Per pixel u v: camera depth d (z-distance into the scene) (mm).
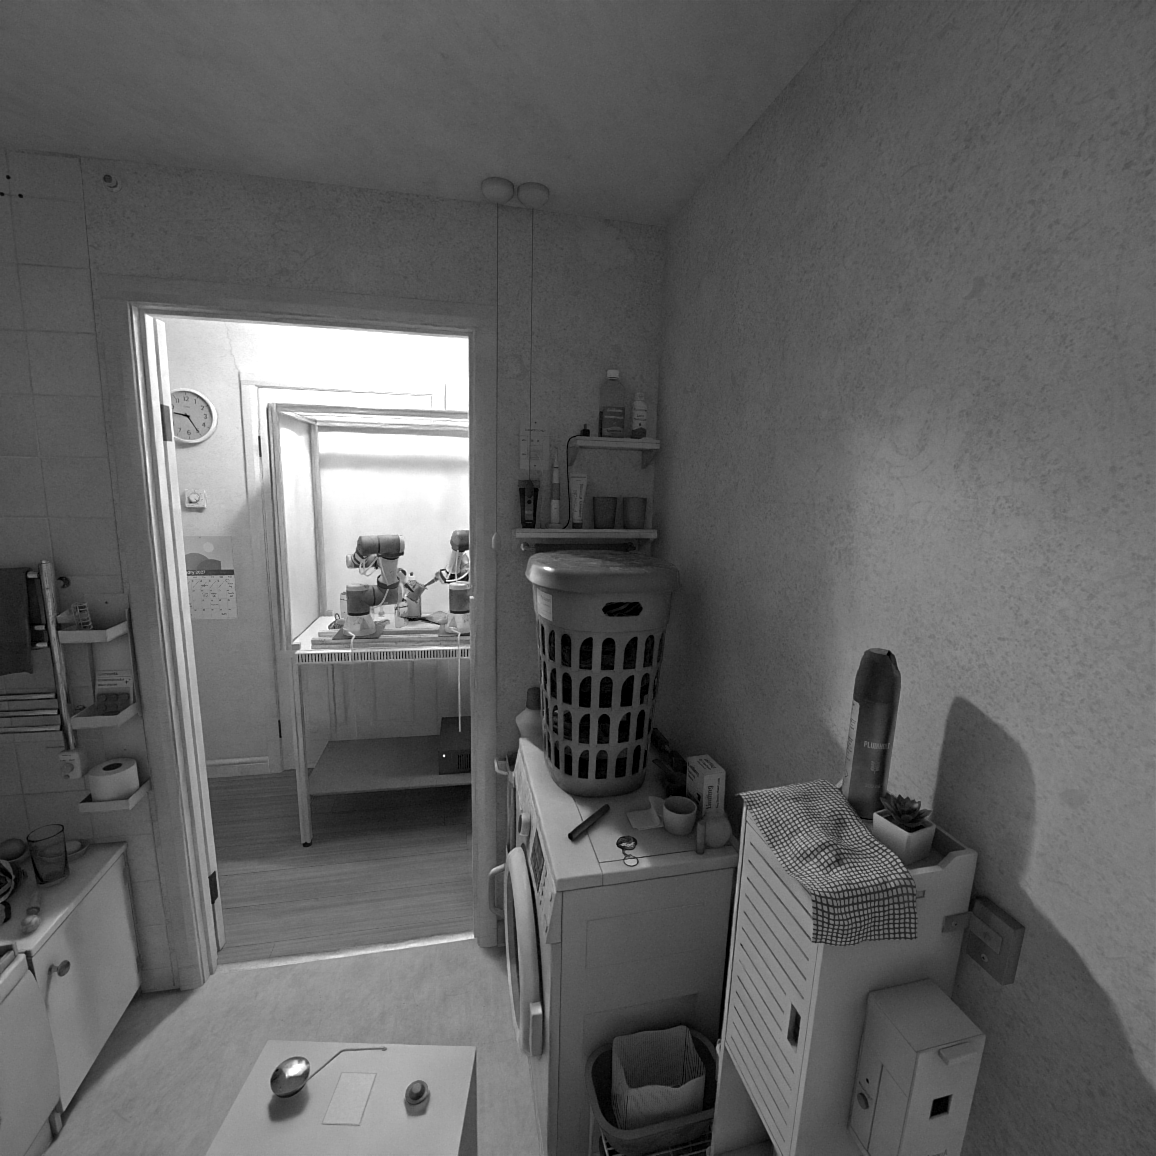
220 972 1743
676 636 1580
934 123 708
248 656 2834
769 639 1113
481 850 1818
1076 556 556
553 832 1165
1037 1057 592
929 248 722
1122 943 515
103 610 1464
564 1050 1099
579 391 1643
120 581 1465
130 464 1411
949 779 705
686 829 1161
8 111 1121
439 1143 948
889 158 784
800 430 1004
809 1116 658
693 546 1460
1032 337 594
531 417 1626
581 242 1572
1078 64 538
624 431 1693
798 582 1017
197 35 926
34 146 1248
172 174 1335
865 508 847
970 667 675
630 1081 1096
